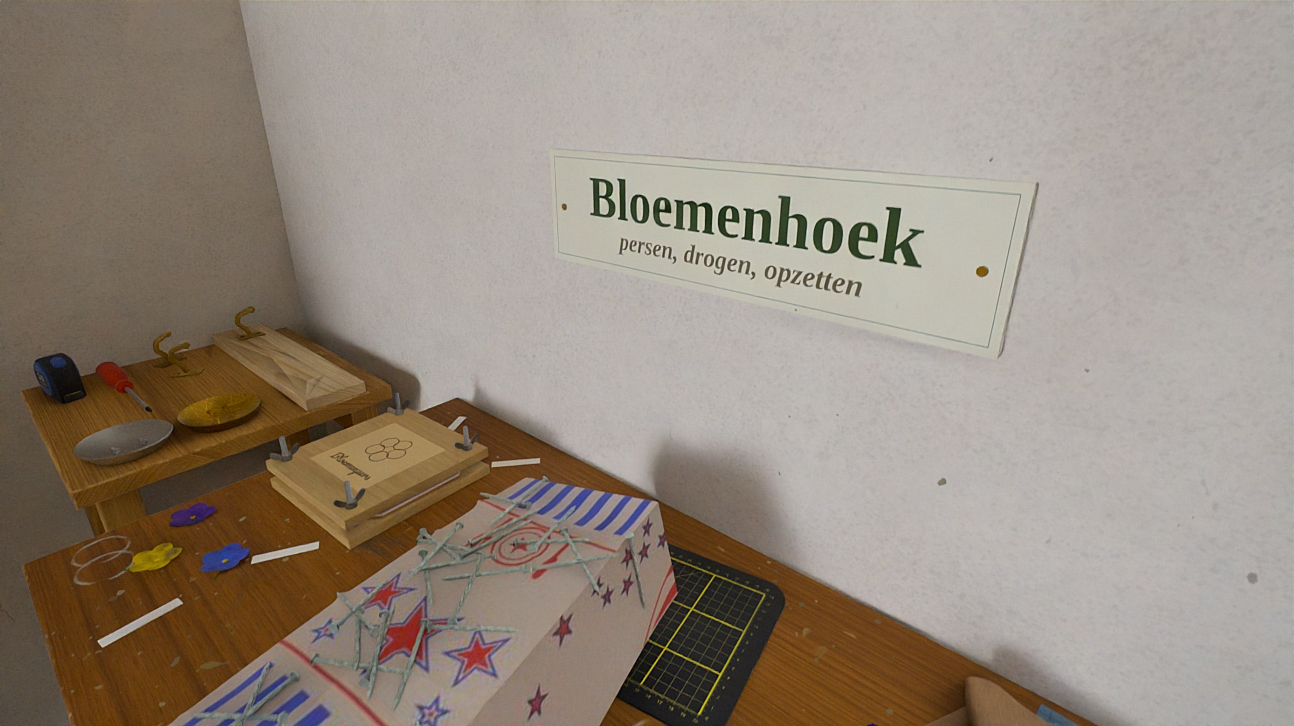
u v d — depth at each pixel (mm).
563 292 741
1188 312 368
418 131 852
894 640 532
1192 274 362
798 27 473
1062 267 403
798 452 579
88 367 1082
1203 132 343
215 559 622
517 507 549
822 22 461
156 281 1125
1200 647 410
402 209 937
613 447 758
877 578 560
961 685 491
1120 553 426
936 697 481
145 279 1112
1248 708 401
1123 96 361
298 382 976
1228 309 356
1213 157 343
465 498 722
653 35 561
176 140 1098
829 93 471
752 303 568
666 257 609
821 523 584
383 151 928
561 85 652
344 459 733
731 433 627
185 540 653
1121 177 371
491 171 769
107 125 1026
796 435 576
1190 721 425
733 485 645
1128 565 424
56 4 950
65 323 1045
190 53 1084
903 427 505
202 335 1199
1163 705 434
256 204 1215
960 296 440
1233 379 363
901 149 448
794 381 561
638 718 465
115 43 1009
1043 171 396
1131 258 379
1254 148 332
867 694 484
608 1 583
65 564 620
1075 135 380
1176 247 363
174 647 526
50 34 952
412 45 807
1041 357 425
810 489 582
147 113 1060
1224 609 395
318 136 1056
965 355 458
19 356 1012
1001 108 402
